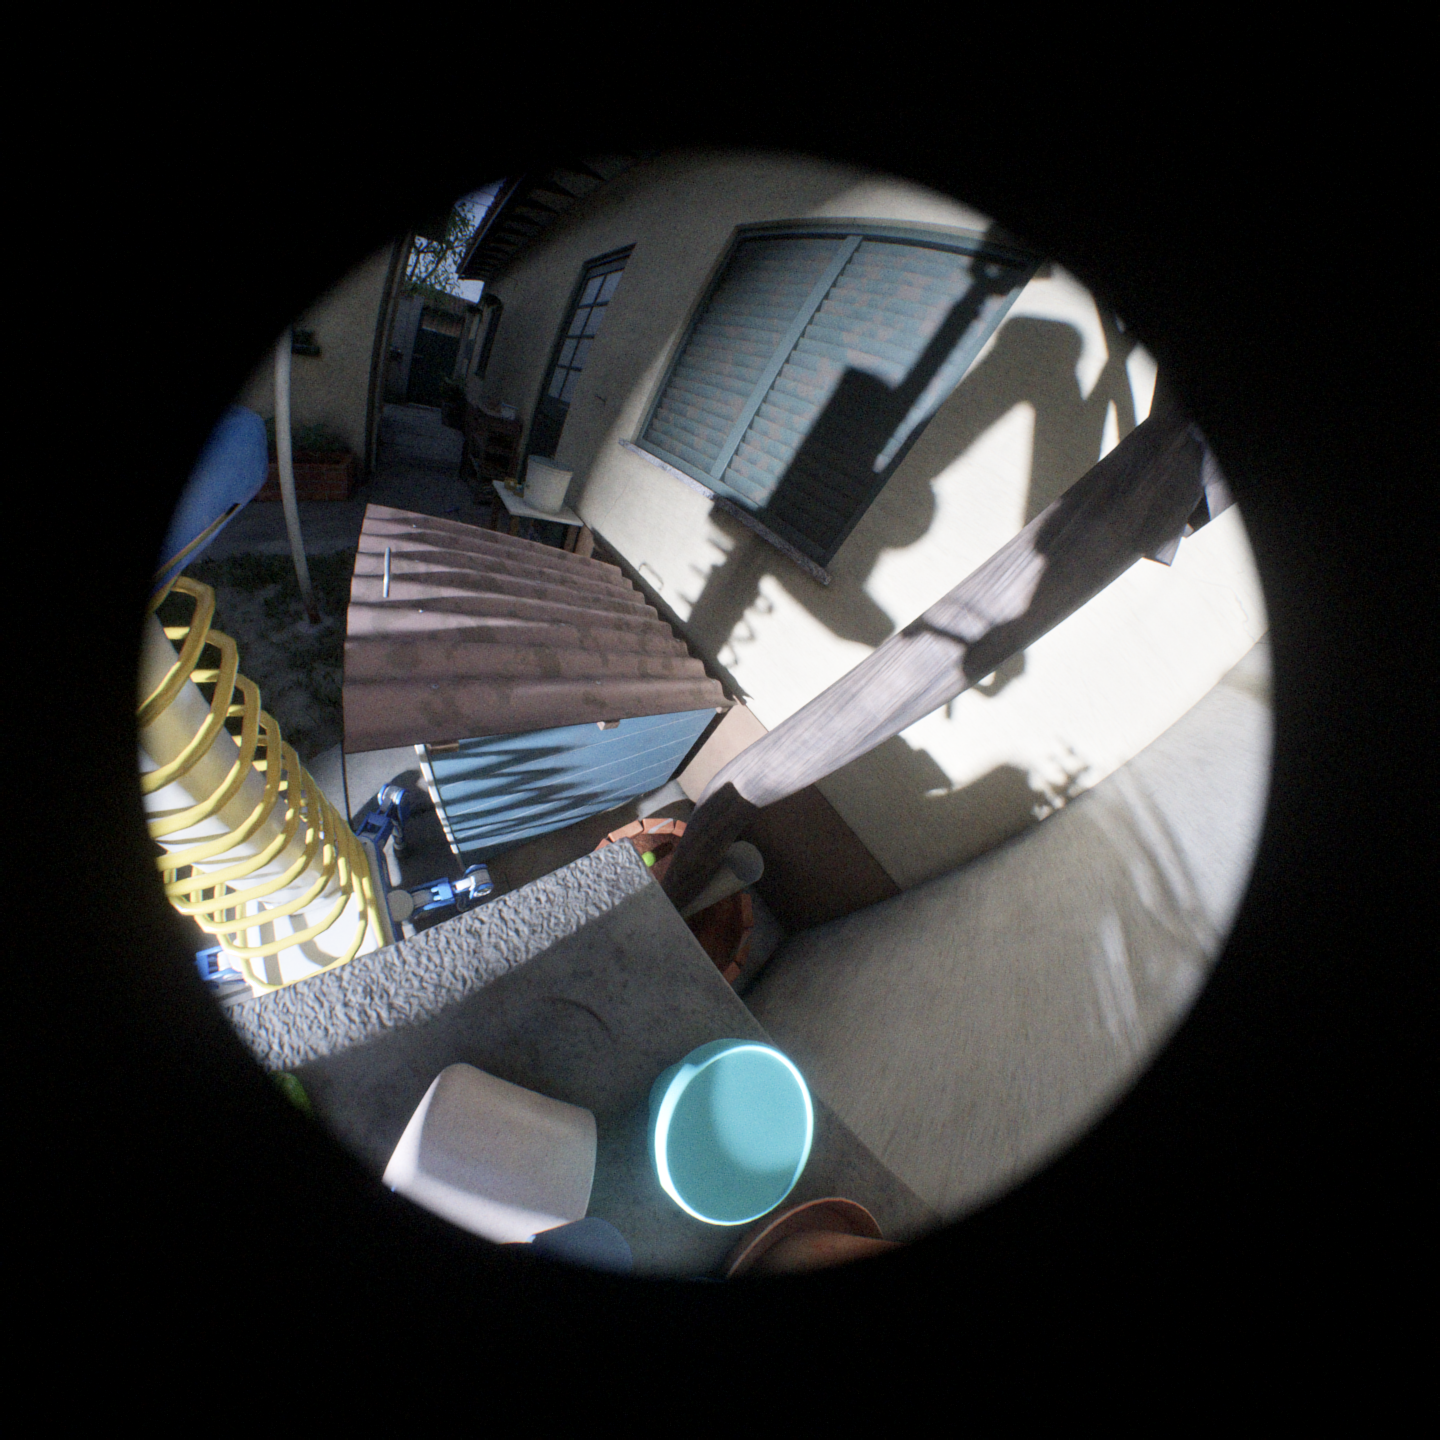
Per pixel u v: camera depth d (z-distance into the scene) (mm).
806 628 886
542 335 1689
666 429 1143
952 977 404
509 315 2209
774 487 908
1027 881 447
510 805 647
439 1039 113
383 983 116
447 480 2412
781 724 356
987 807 636
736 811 415
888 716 259
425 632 455
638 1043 162
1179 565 286
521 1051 130
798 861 1041
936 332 476
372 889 442
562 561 950
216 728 138
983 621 190
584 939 196
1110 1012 158
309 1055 68
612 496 1381
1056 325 281
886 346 564
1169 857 216
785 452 848
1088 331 244
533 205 1124
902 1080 288
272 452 1032
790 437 824
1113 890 271
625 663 756
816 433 773
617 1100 131
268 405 832
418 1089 89
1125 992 159
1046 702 522
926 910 641
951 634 208
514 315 2099
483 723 421
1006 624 181
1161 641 340
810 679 909
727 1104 104
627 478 1285
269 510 1055
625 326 1097
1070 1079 136
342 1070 74
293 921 325
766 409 845
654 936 220
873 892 865
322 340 810
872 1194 112
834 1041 454
